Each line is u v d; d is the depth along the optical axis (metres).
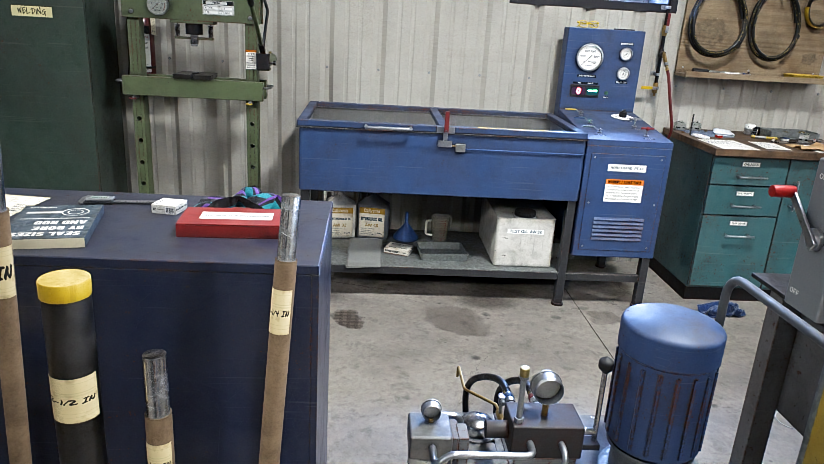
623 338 1.478
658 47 4.026
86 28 3.444
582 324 3.485
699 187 3.731
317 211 1.604
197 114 4.012
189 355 1.312
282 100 4.011
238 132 4.058
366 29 3.908
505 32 3.953
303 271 1.269
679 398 1.419
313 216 1.564
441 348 3.144
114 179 3.904
